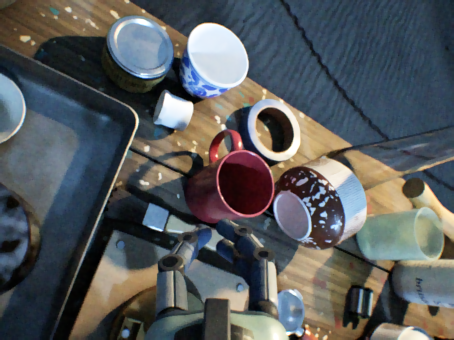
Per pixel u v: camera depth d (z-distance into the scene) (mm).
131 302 350
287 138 537
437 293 520
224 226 281
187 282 399
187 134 460
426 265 552
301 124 571
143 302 355
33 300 332
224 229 280
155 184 423
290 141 526
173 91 463
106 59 395
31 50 383
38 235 335
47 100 378
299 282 501
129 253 373
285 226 458
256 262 238
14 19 381
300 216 426
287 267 496
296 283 498
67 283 325
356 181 426
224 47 460
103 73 420
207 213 404
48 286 341
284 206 448
